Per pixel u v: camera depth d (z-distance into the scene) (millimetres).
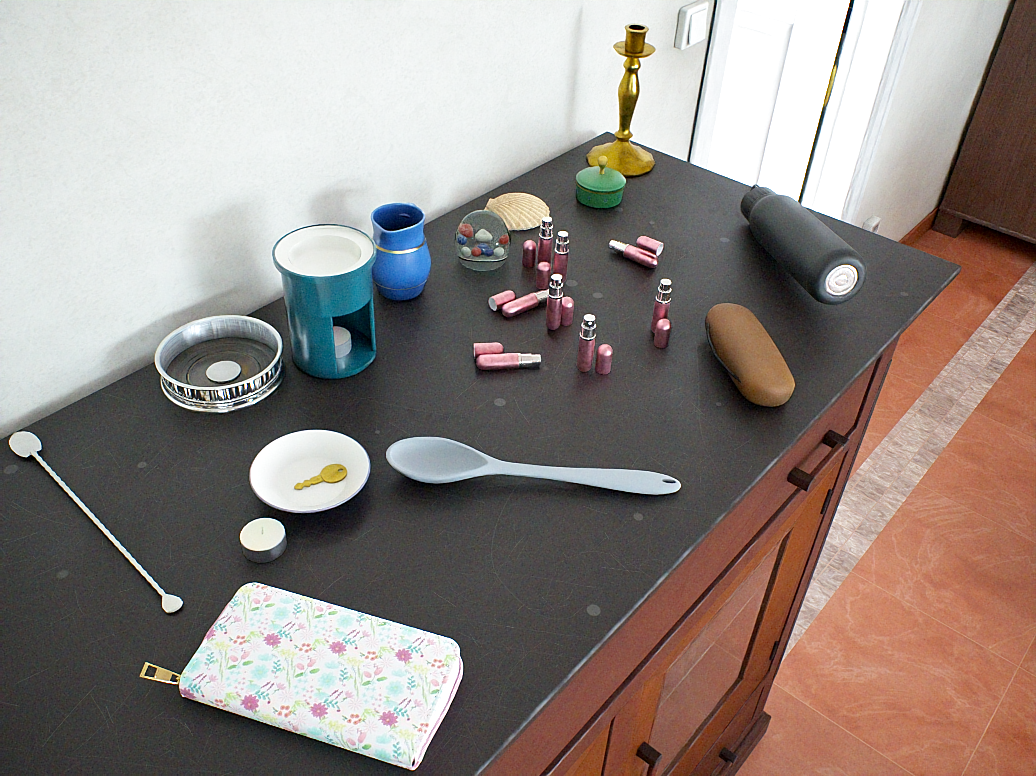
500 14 1251
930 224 3577
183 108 953
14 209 867
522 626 790
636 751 1232
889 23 2418
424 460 924
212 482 902
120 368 1034
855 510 2454
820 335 1125
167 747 696
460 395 1014
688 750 1535
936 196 3506
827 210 2766
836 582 2270
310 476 902
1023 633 2180
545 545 858
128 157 930
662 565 846
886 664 2099
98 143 900
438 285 1173
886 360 1328
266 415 977
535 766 913
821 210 2779
